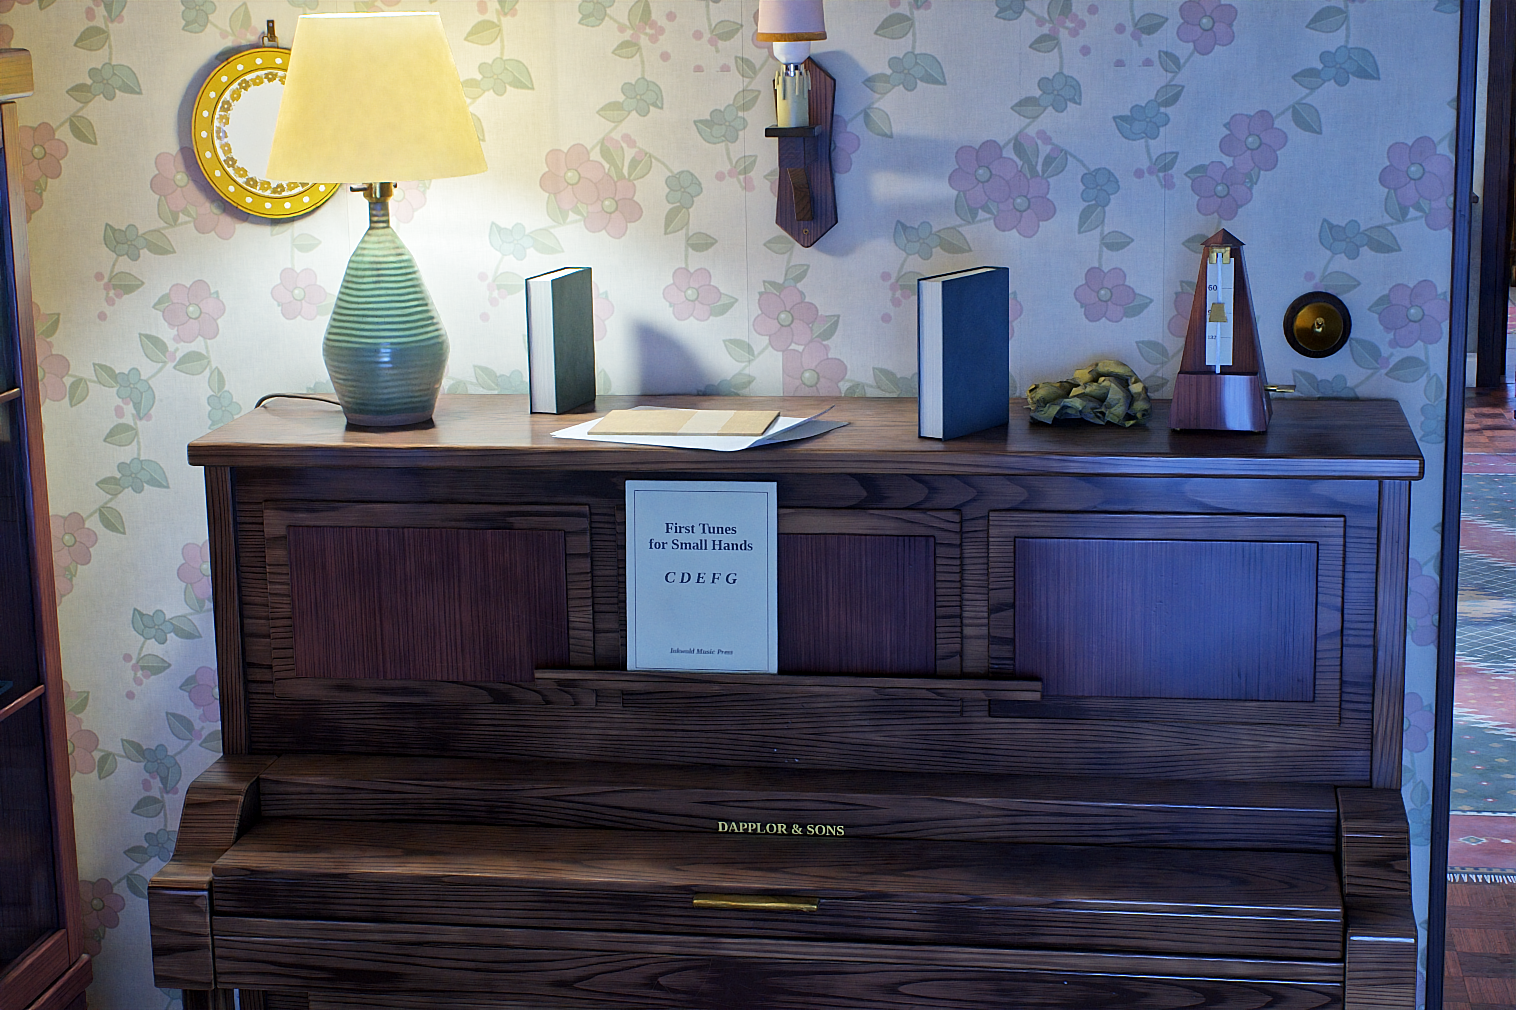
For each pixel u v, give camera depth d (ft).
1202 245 10.744
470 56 11.059
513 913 9.654
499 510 10.223
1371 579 9.766
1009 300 10.917
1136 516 9.829
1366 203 10.604
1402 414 10.347
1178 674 9.919
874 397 10.966
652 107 10.983
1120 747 10.056
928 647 10.052
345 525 10.337
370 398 10.489
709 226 11.052
